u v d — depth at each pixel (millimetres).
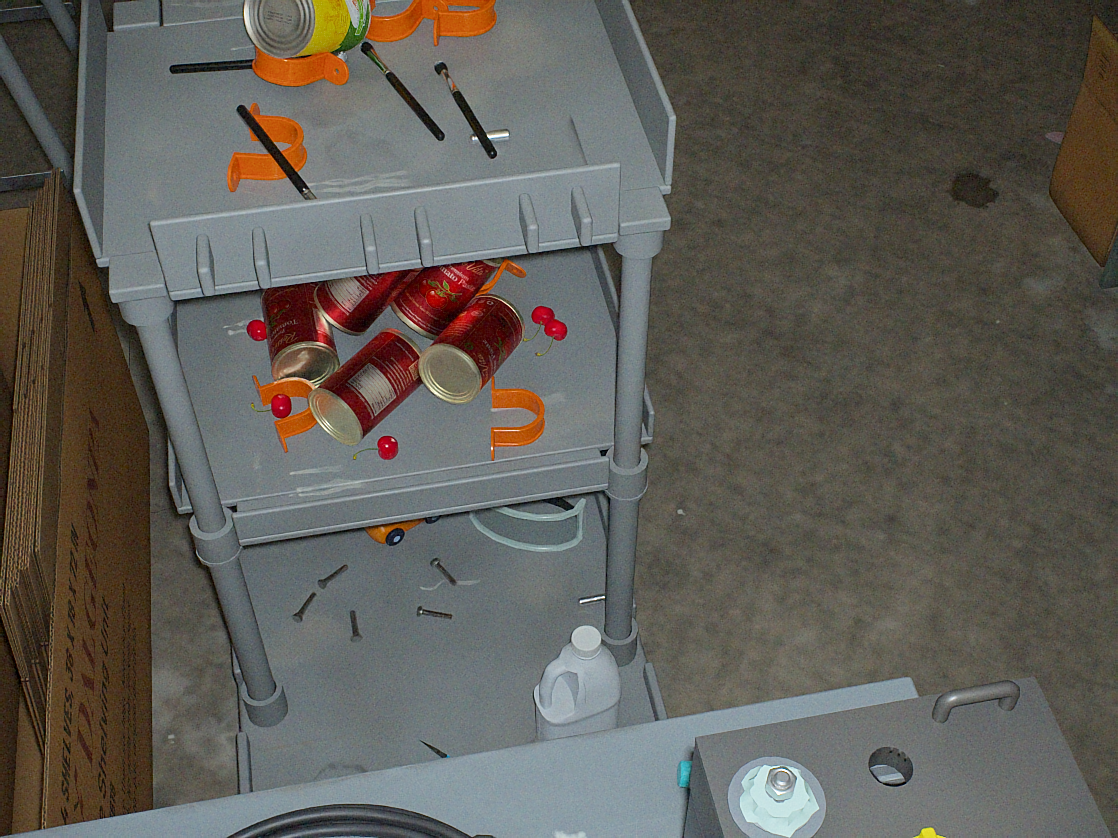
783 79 2896
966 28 3014
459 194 1164
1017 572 2093
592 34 1428
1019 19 3035
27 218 1926
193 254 1157
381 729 1713
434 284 1562
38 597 1459
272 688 1684
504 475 1442
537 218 1199
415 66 1393
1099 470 2220
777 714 945
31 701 1507
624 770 918
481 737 1705
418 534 1904
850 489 2196
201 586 2080
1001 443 2256
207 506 1414
